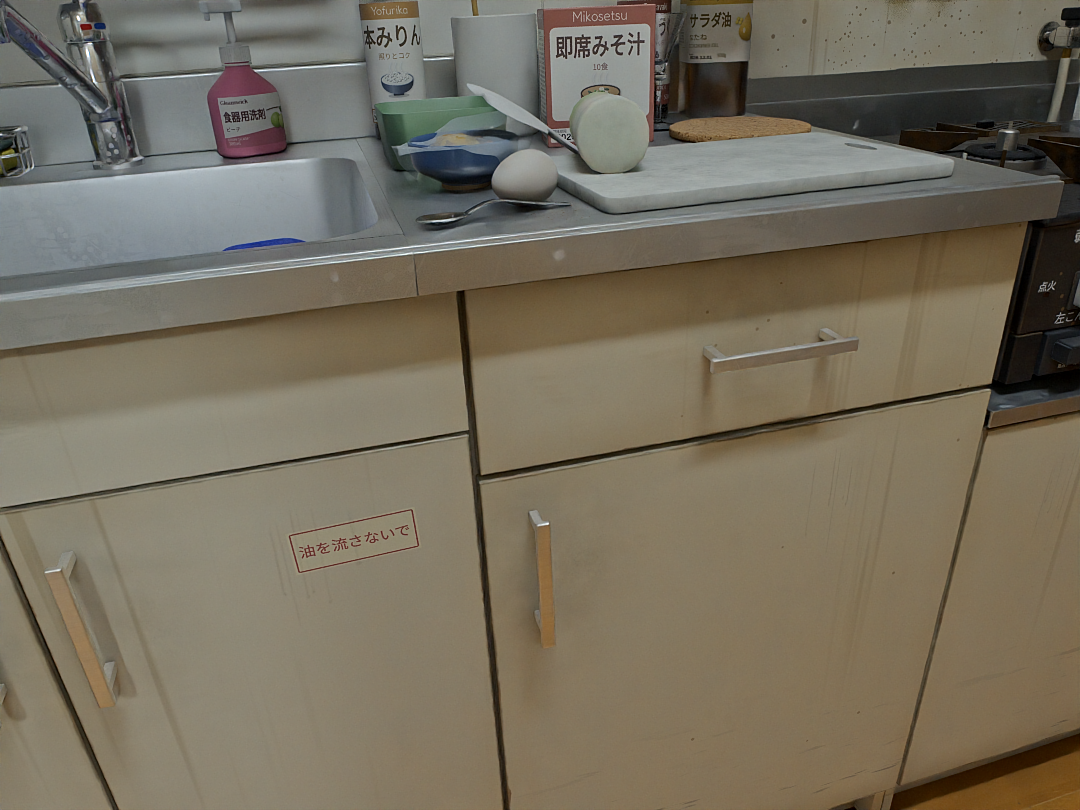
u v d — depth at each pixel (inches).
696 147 30.34
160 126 37.58
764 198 24.44
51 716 24.47
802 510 29.38
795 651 32.68
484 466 24.88
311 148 37.81
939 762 39.41
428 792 30.39
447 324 22.54
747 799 36.24
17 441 20.67
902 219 24.11
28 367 19.97
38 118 36.08
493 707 29.39
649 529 27.76
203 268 19.57
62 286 18.81
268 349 21.46
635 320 24.14
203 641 24.80
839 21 45.13
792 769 36.19
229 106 34.87
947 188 24.34
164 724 25.74
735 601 30.46
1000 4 47.34
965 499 31.58
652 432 26.06
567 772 32.05
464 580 26.53
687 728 32.91
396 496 24.46
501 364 23.55
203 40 37.19
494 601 27.26
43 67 29.79
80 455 21.28
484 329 22.93
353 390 22.62
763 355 24.32
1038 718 40.25
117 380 20.71
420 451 24.03
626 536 27.61
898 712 36.57
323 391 22.39
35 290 18.66
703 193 23.79
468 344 23.04
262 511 23.45
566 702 30.31
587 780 32.60
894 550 31.71
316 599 25.27
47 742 24.83
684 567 28.98
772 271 24.71
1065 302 29.40
